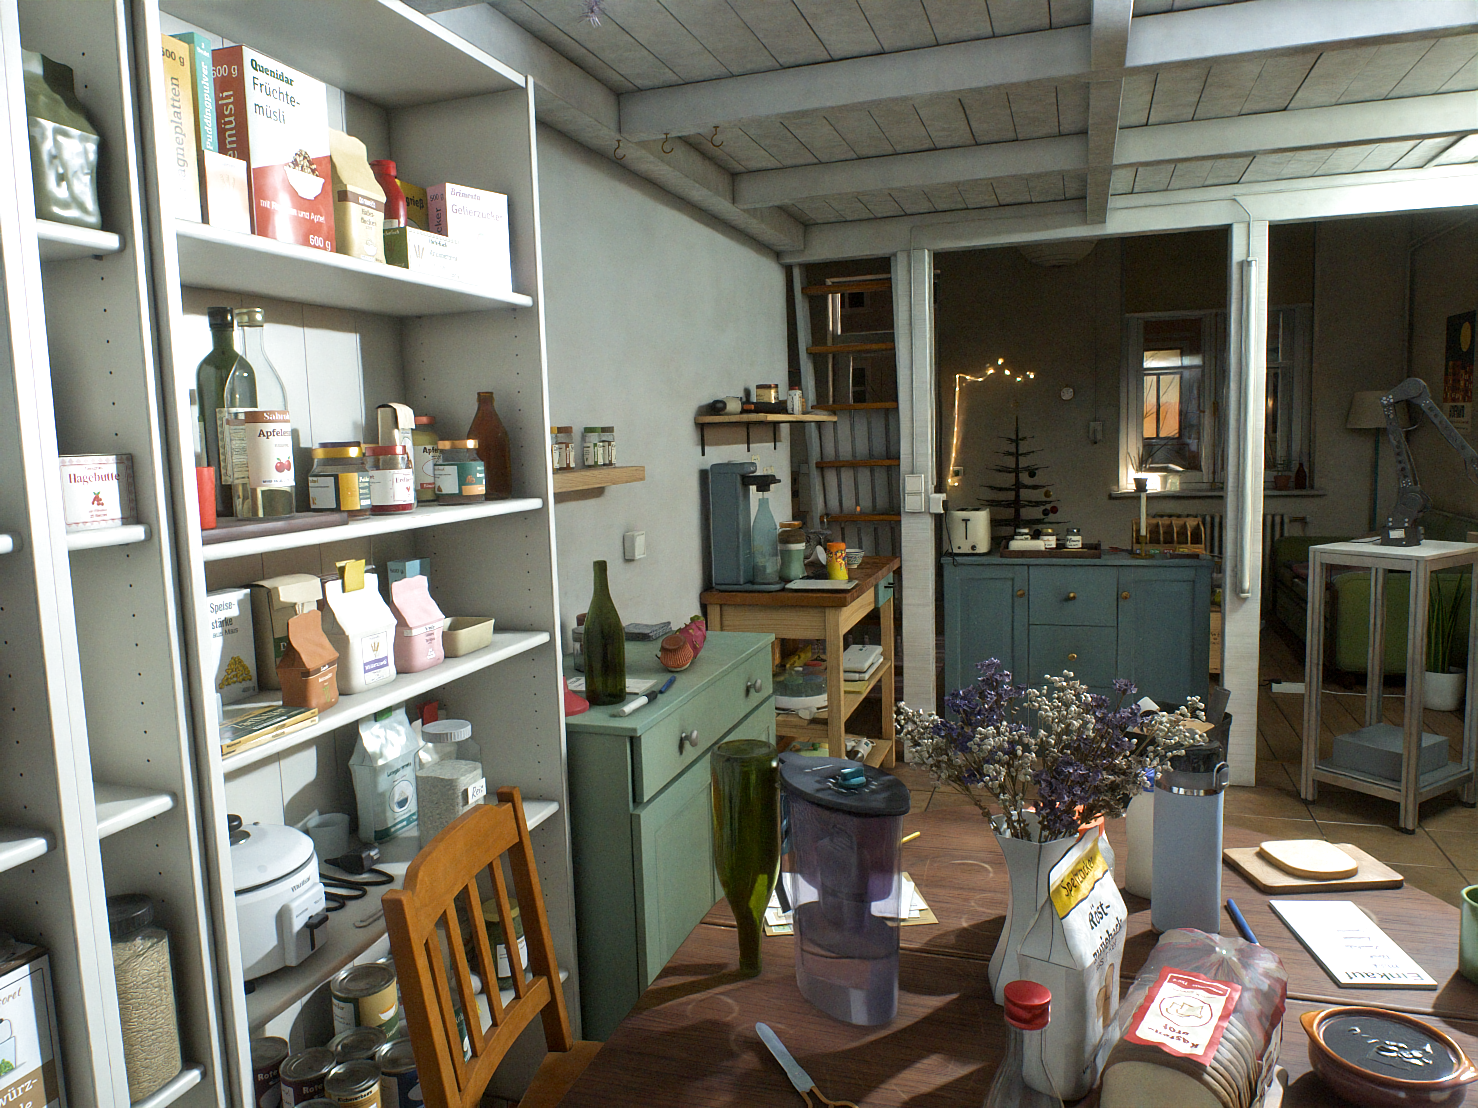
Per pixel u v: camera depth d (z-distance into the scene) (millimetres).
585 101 2360
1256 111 2832
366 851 1586
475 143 1782
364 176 1449
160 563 1068
